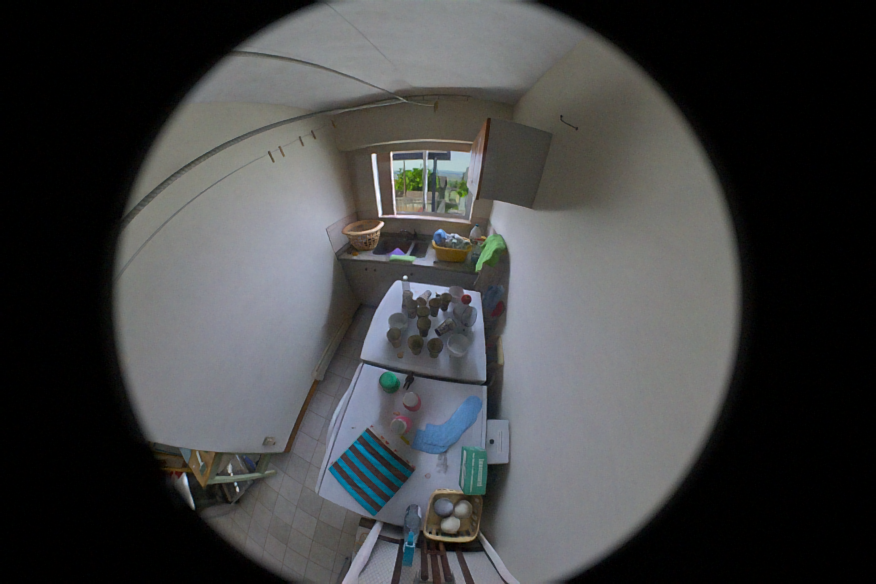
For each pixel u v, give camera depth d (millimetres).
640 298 158
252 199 559
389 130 960
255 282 722
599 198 246
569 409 281
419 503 320
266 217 700
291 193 831
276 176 657
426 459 452
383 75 416
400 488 362
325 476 350
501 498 340
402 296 1034
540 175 519
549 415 347
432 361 770
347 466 398
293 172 772
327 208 1267
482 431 524
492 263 983
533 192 588
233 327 576
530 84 354
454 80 478
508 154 496
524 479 303
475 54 240
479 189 650
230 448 354
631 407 124
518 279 787
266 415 731
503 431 528
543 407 388
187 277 288
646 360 126
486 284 1106
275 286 892
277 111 401
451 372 729
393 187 1510
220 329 489
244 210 533
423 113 830
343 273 1780
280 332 965
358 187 1522
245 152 382
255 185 542
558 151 369
